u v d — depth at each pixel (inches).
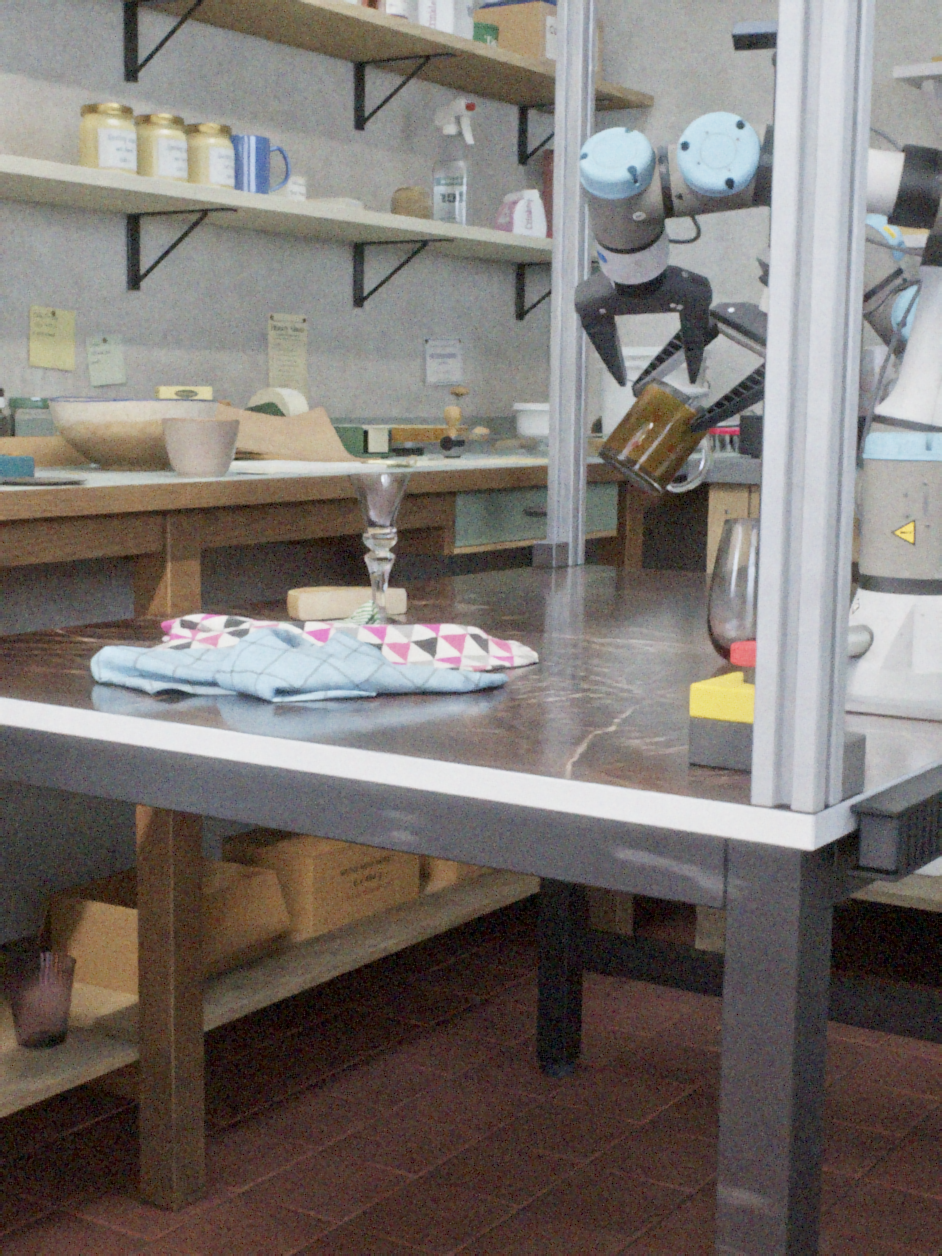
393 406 135.39
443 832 47.32
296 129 123.33
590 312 66.85
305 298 125.67
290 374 124.79
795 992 42.22
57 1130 96.21
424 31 118.63
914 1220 86.82
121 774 53.57
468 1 126.06
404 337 135.82
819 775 41.11
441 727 51.36
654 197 60.52
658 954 99.76
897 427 59.50
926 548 54.92
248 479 84.36
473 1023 113.34
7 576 105.23
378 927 106.82
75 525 77.83
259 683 55.35
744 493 118.32
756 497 117.94
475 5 139.79
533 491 108.77
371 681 56.09
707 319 66.95
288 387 124.67
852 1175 91.88
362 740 49.28
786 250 40.00
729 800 42.44
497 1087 103.09
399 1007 116.18
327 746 48.67
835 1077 105.36
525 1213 87.05
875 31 135.27
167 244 113.82
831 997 94.32
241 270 119.85
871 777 45.23
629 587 90.12
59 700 55.08
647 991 119.87
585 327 68.15
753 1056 43.00
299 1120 97.89
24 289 104.42
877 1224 86.34
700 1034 111.92
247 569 123.03
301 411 114.67
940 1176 91.81
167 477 83.90
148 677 58.51
